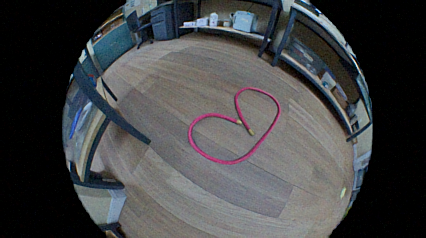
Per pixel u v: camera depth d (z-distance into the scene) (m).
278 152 0.430
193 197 0.331
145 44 1.107
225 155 0.414
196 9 0.789
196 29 1.212
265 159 0.414
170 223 0.258
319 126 0.534
